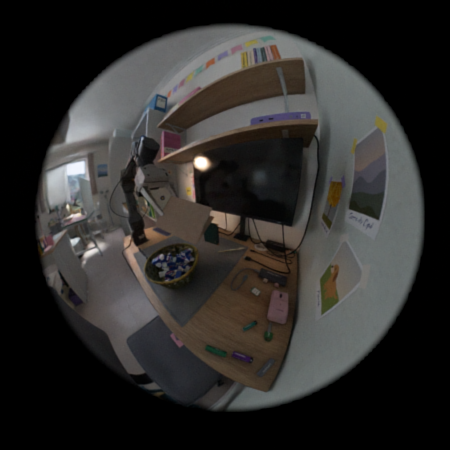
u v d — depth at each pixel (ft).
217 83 0.897
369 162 0.229
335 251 0.502
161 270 1.153
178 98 2.103
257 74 0.697
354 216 0.366
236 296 0.957
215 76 1.356
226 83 0.903
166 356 0.623
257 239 2.075
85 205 2.901
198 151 1.711
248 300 0.909
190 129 2.220
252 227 2.090
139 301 2.298
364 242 0.262
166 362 0.539
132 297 2.340
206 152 1.501
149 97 2.696
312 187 1.312
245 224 2.163
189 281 1.063
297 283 1.116
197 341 0.525
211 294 0.969
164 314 0.695
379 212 0.191
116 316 1.512
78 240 3.009
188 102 1.265
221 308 0.829
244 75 0.739
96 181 5.399
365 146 0.231
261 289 1.026
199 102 1.309
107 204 6.338
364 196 0.290
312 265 0.837
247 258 1.495
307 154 1.210
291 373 0.185
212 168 1.529
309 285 0.735
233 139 1.216
